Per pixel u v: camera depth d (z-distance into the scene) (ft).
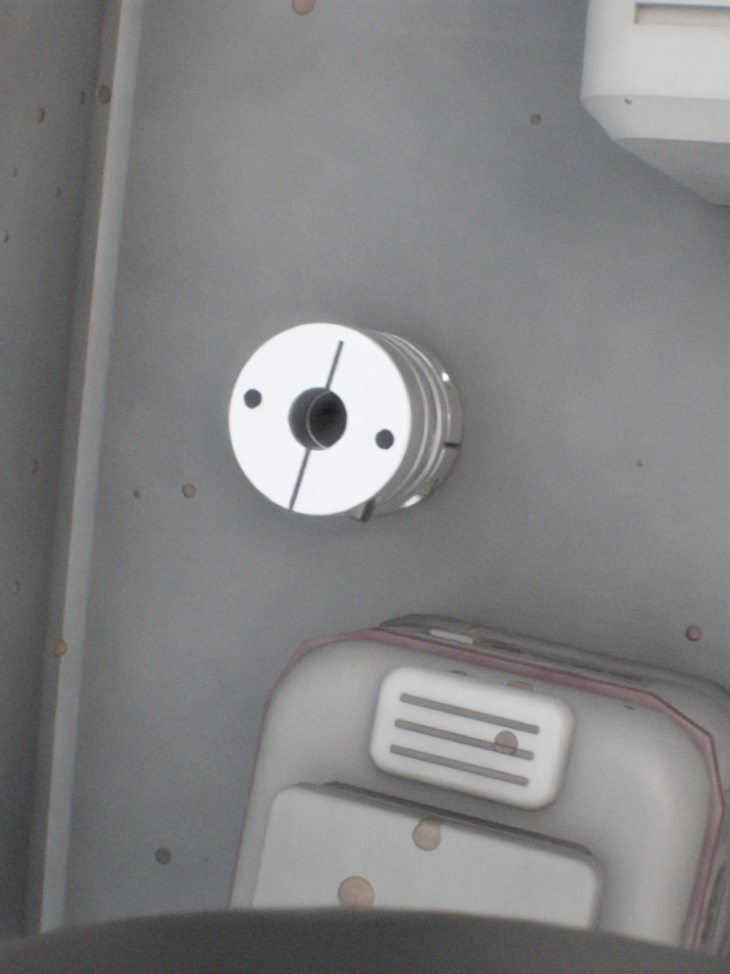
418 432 1.222
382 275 1.316
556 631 1.282
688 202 1.256
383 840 1.094
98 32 1.351
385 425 1.212
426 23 1.306
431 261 1.306
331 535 1.326
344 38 1.323
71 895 1.384
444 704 1.108
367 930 0.198
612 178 1.270
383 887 1.094
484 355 1.295
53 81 1.304
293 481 1.229
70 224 1.345
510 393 1.290
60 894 1.386
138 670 1.368
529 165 1.286
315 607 1.330
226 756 1.349
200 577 1.354
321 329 1.223
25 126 1.278
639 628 1.266
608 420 1.272
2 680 1.320
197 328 1.354
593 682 1.136
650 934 1.097
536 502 1.286
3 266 1.272
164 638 1.362
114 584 1.373
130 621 1.369
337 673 1.147
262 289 1.340
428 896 1.087
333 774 1.145
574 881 1.063
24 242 1.293
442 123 1.303
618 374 1.270
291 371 1.229
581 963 0.195
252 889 1.161
